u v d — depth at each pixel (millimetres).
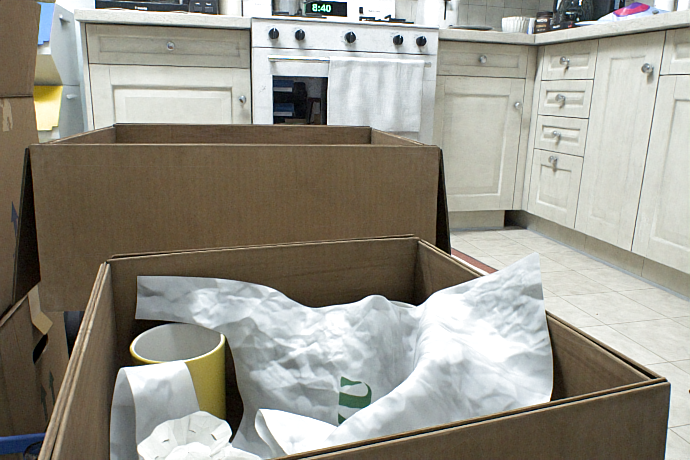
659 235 1764
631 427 291
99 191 627
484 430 257
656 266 1852
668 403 298
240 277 543
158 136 1017
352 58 2035
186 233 653
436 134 2352
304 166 667
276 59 1970
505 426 261
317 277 572
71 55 2305
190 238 655
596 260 2147
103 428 391
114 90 1997
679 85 1653
